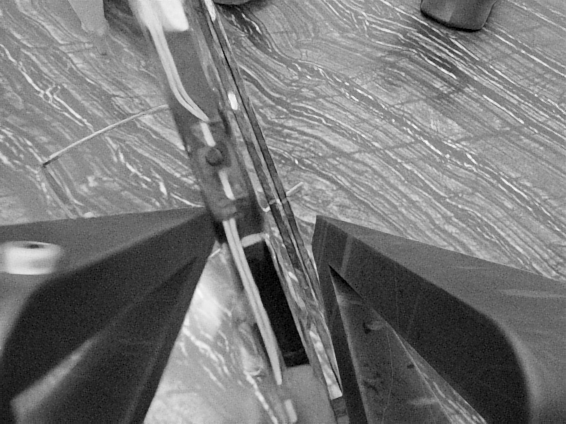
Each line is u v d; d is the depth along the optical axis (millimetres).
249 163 319
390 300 59
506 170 336
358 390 70
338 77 378
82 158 309
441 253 65
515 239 302
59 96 339
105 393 65
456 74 393
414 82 383
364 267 70
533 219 312
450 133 352
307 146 333
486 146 348
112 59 367
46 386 229
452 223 305
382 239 75
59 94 341
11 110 328
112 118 332
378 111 359
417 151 339
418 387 71
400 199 313
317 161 325
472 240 299
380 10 437
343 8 434
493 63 405
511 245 299
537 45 426
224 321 254
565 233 308
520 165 339
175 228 71
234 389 235
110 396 64
